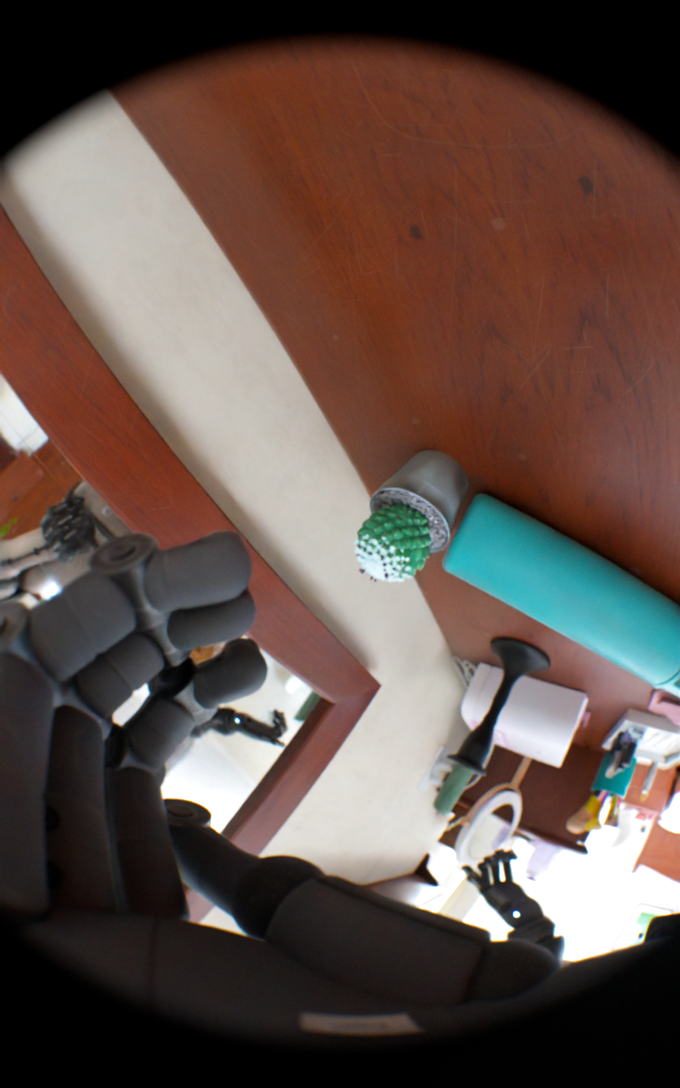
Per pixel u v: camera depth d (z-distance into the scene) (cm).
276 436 30.0
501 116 6.7
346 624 39.9
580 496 21.9
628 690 34.9
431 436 26.7
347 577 39.0
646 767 180.0
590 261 10.7
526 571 22.8
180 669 6.5
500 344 17.6
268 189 15.4
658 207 6.2
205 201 17.6
